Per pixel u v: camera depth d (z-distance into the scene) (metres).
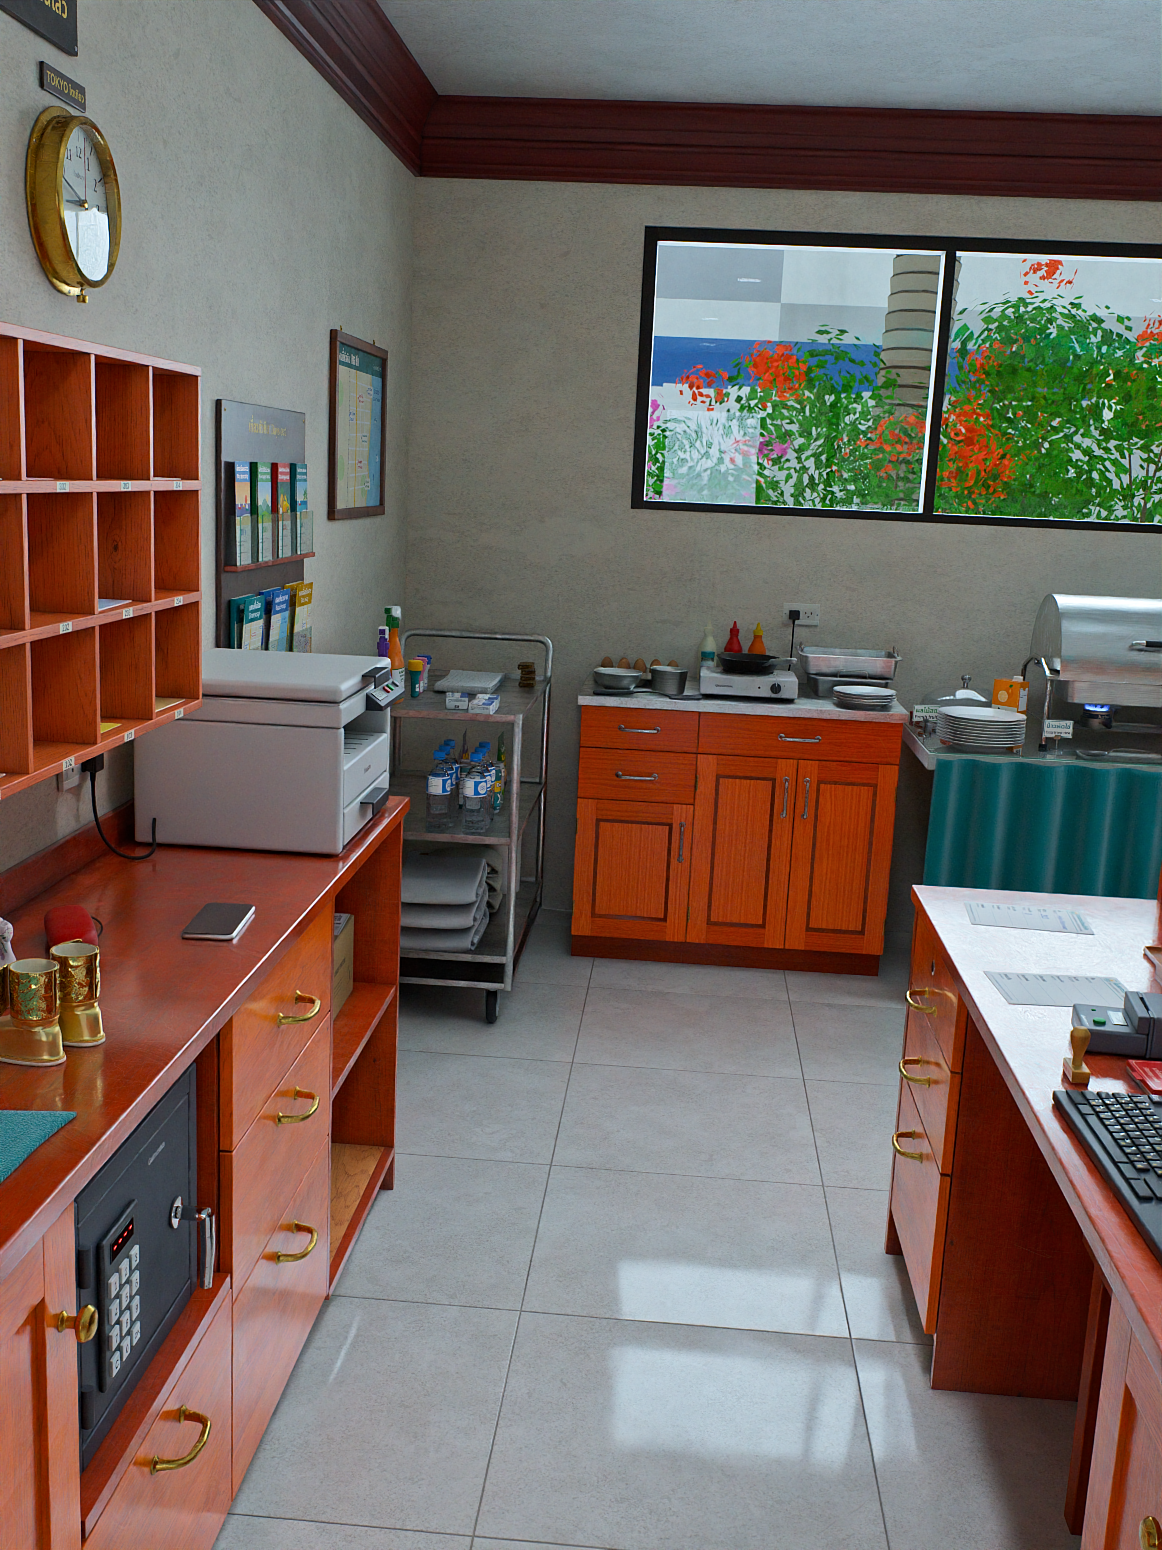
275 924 2.166
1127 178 4.692
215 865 2.465
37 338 1.671
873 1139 3.548
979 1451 2.411
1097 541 4.921
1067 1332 2.531
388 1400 2.472
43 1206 1.333
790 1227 3.109
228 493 3.065
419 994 4.383
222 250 2.980
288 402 3.525
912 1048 2.848
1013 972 2.392
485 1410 2.457
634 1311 2.769
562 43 4.107
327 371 3.875
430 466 5.039
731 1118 3.628
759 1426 2.449
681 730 4.565
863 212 4.783
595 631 5.103
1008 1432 2.463
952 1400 2.543
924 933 2.790
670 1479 2.309
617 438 4.975
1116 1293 1.486
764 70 4.283
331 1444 2.355
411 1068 3.841
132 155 2.490
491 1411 2.456
